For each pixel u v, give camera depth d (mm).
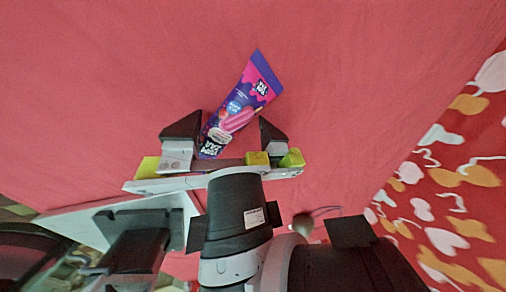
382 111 224
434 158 290
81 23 98
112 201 184
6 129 122
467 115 239
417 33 162
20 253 665
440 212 293
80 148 146
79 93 120
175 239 250
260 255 65
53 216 168
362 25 143
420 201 325
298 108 182
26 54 100
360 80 180
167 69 125
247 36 125
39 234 721
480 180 236
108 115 134
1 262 654
